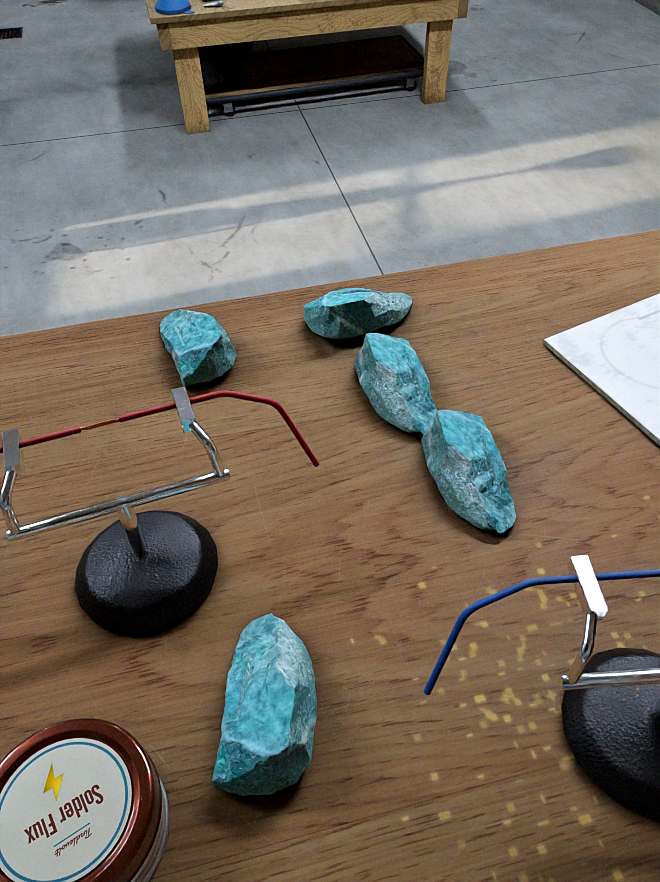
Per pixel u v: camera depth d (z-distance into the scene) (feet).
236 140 8.833
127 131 9.047
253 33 8.209
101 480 1.389
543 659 1.127
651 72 9.980
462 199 7.788
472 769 1.018
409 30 11.275
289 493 1.359
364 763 1.026
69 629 1.176
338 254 7.117
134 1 12.431
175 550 1.209
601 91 9.596
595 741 0.998
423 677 1.110
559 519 1.308
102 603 1.160
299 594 1.212
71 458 1.429
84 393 1.555
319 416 1.496
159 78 10.165
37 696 1.101
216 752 1.040
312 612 1.189
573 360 1.580
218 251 7.189
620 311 1.694
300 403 1.523
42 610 1.201
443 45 8.949
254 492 1.362
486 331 1.674
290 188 8.016
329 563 1.252
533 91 9.643
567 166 8.236
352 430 1.467
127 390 1.560
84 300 6.674
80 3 12.396
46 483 1.386
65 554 1.275
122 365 1.615
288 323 1.707
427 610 1.188
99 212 7.734
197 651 1.146
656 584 1.214
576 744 1.018
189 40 8.101
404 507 1.332
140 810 0.884
